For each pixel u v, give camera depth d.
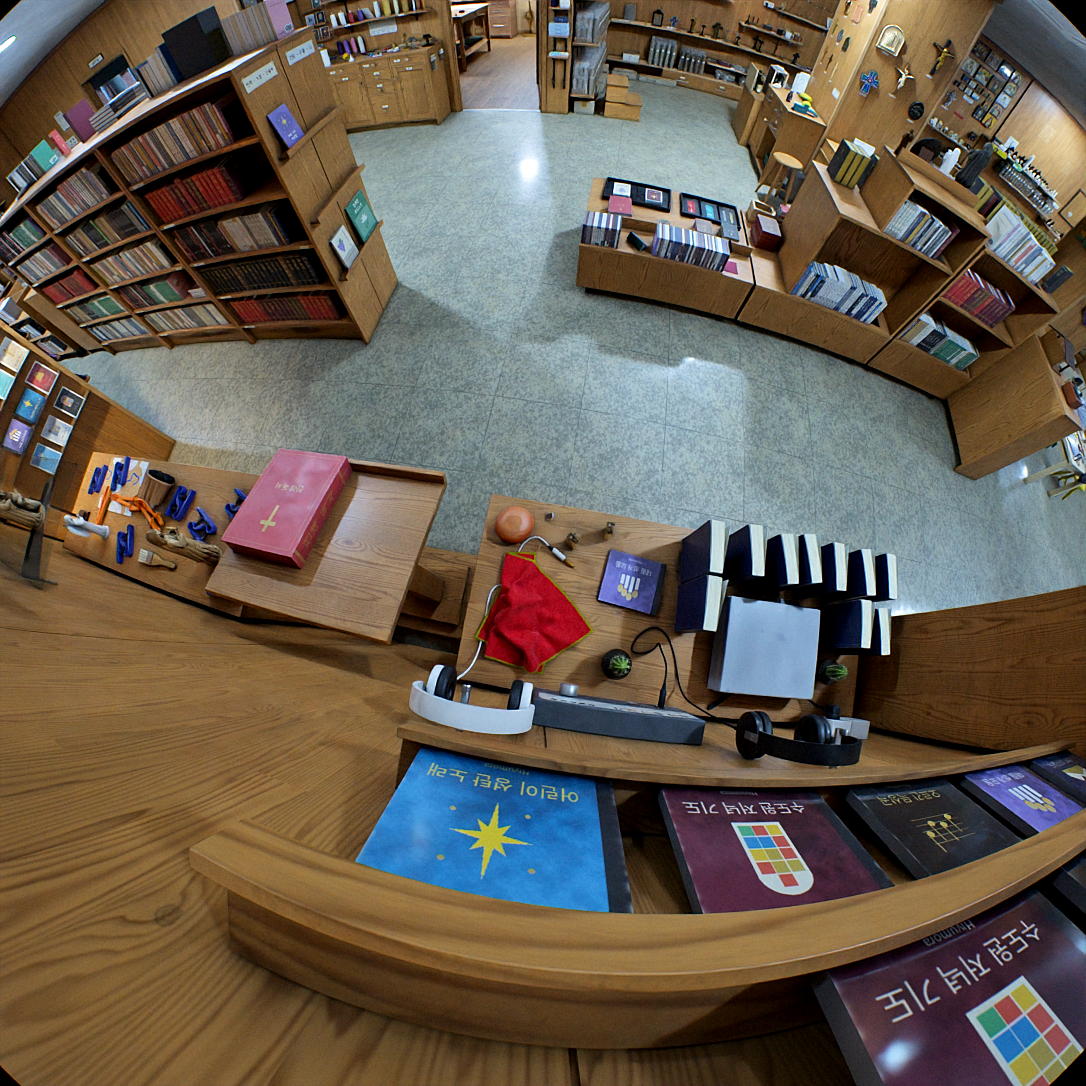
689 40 2.716
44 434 1.103
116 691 0.247
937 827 0.185
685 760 0.509
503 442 1.976
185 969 0.061
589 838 0.205
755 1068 0.056
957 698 0.569
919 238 1.137
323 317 1.953
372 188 2.578
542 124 2.842
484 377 2.068
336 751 0.322
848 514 1.889
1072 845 0.059
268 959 0.080
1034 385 1.239
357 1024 0.070
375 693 0.607
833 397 2.064
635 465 1.946
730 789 0.262
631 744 0.580
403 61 2.150
